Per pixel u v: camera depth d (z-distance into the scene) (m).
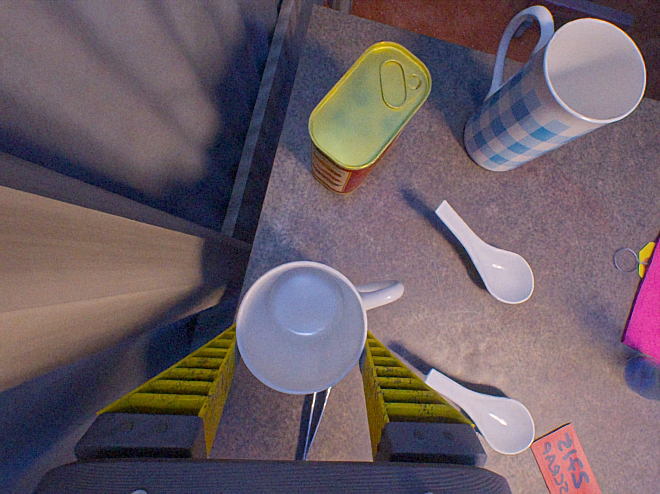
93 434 0.104
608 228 0.304
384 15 1.189
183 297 0.190
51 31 0.171
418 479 0.097
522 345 0.285
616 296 0.298
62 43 0.179
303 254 0.275
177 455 0.105
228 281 0.279
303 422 0.262
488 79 0.307
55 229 0.092
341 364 0.174
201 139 0.420
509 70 0.310
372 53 0.212
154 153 0.313
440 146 0.296
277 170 0.280
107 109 0.233
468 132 0.286
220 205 0.555
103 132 0.244
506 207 0.296
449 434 0.119
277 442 0.258
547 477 0.274
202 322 0.527
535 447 0.276
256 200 0.833
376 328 0.275
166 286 0.155
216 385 0.130
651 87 1.265
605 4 1.283
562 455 0.277
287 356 0.211
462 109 0.302
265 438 0.258
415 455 0.112
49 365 0.105
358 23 0.300
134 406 0.122
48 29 0.169
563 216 0.301
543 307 0.290
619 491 0.280
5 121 0.160
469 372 0.278
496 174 0.298
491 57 0.310
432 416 0.133
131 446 0.102
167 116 0.316
